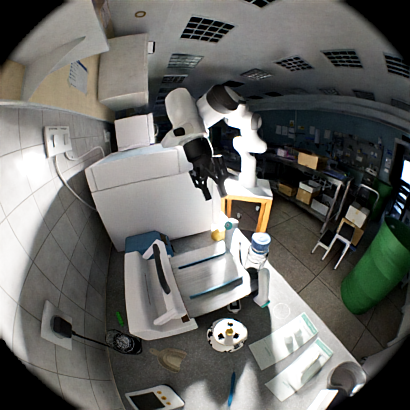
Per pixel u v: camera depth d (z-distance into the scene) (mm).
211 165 356
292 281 1175
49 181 213
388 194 1283
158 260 283
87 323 185
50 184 218
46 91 128
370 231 1463
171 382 133
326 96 2361
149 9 274
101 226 527
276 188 2652
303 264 1336
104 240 521
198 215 587
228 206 1497
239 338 218
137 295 269
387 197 1318
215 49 1435
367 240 1321
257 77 2542
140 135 766
